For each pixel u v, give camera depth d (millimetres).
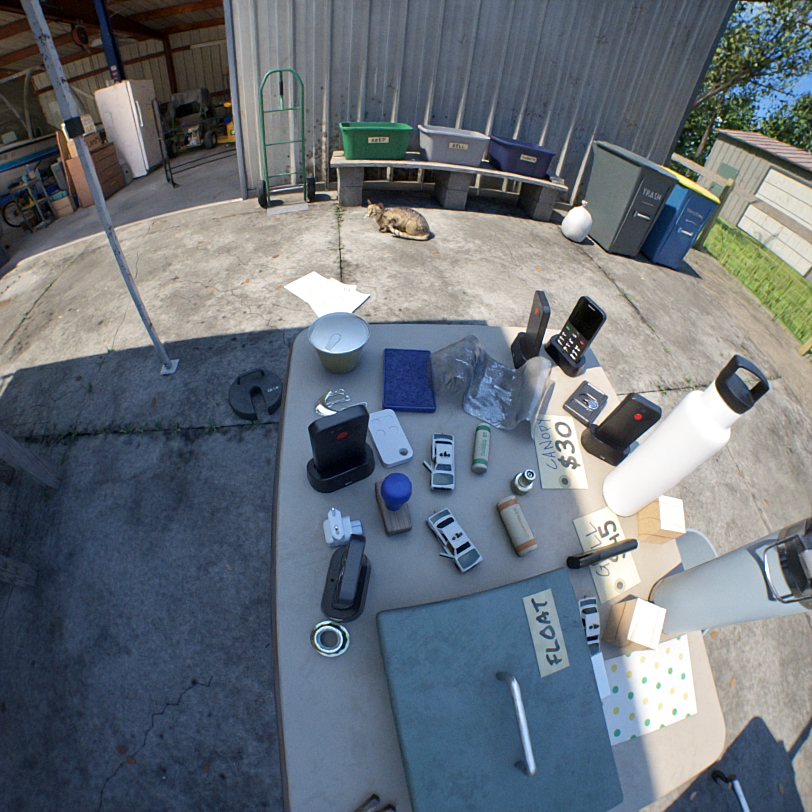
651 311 2109
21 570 678
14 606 638
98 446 1123
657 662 256
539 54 1852
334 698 250
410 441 445
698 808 396
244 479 1134
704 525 1075
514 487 404
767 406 1628
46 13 1968
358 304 1750
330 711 240
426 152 2347
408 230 2245
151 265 2013
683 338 1960
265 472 1160
